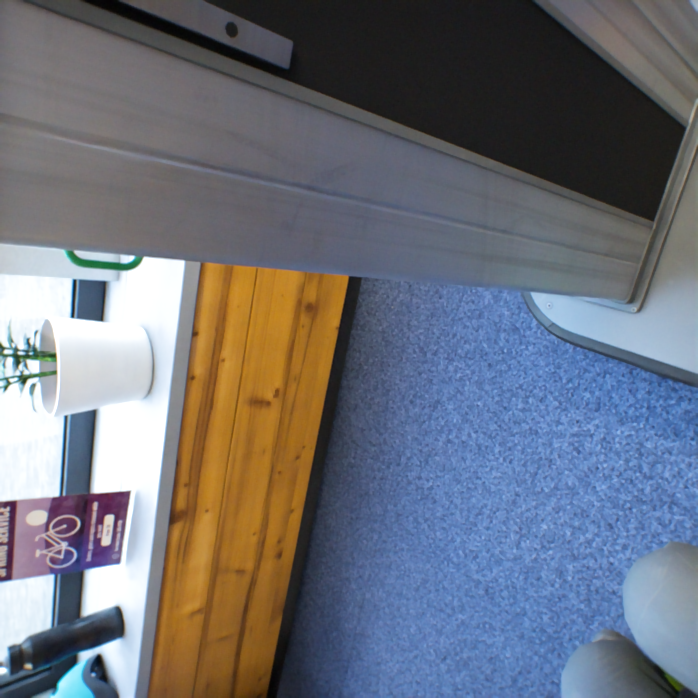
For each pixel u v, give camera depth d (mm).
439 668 1068
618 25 363
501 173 330
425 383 1087
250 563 1243
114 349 953
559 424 863
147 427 1036
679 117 469
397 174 276
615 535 797
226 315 987
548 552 881
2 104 161
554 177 373
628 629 784
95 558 1124
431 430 1076
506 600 945
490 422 966
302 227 248
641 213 487
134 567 1109
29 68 163
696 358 502
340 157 249
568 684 71
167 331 949
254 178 225
